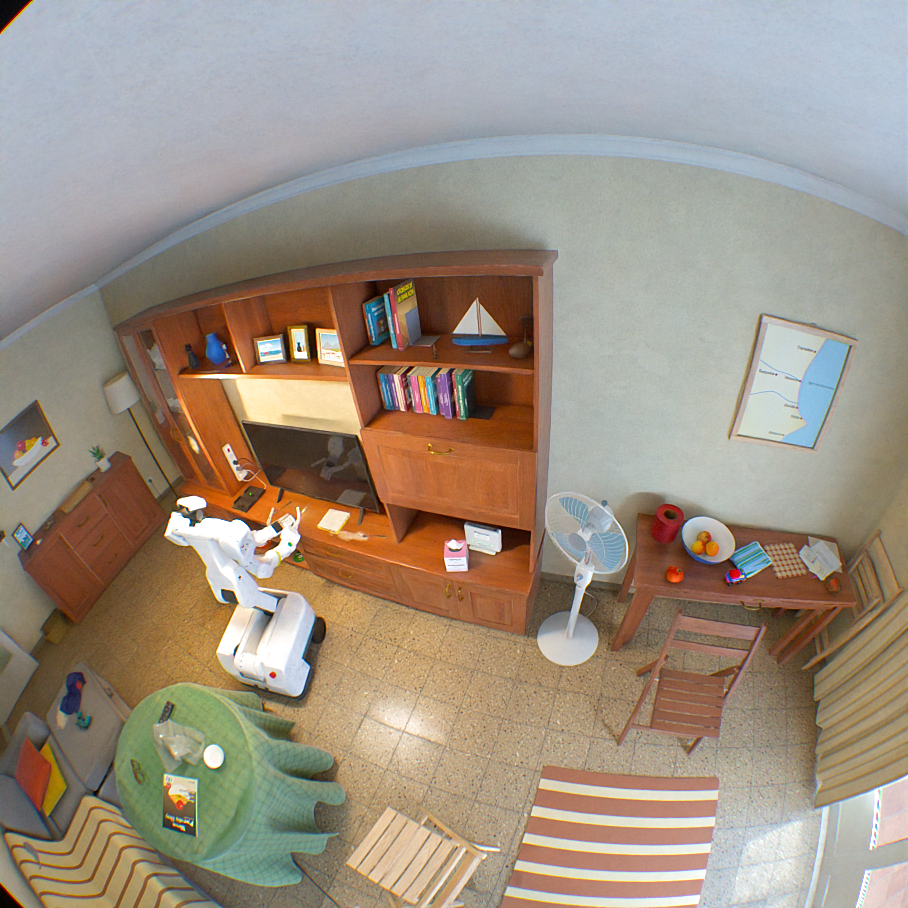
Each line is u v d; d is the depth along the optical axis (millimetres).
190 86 220
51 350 1980
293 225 1562
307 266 1690
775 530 1734
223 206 1440
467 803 1451
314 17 178
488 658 2143
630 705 1793
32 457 1923
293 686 1808
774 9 86
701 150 878
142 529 2944
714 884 807
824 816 836
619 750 1593
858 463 1316
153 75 153
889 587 1166
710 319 1284
